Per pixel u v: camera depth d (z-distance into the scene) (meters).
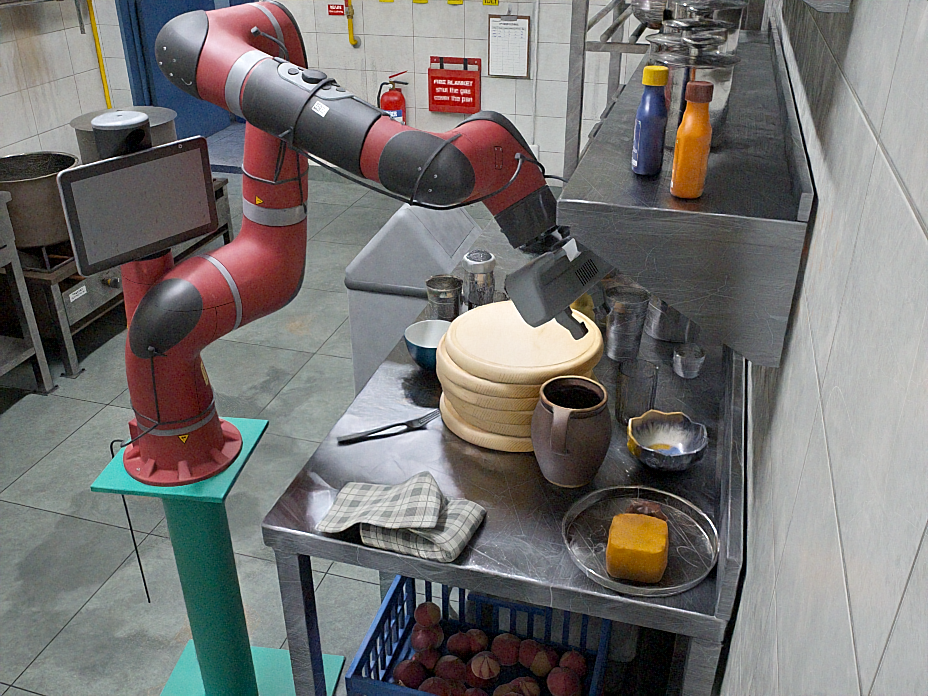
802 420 0.732
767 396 1.043
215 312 1.327
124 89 5.458
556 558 1.143
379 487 1.258
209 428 1.490
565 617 1.572
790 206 0.866
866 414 0.490
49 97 3.736
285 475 2.693
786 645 0.650
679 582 1.101
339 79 5.013
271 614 2.178
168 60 1.101
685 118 0.860
